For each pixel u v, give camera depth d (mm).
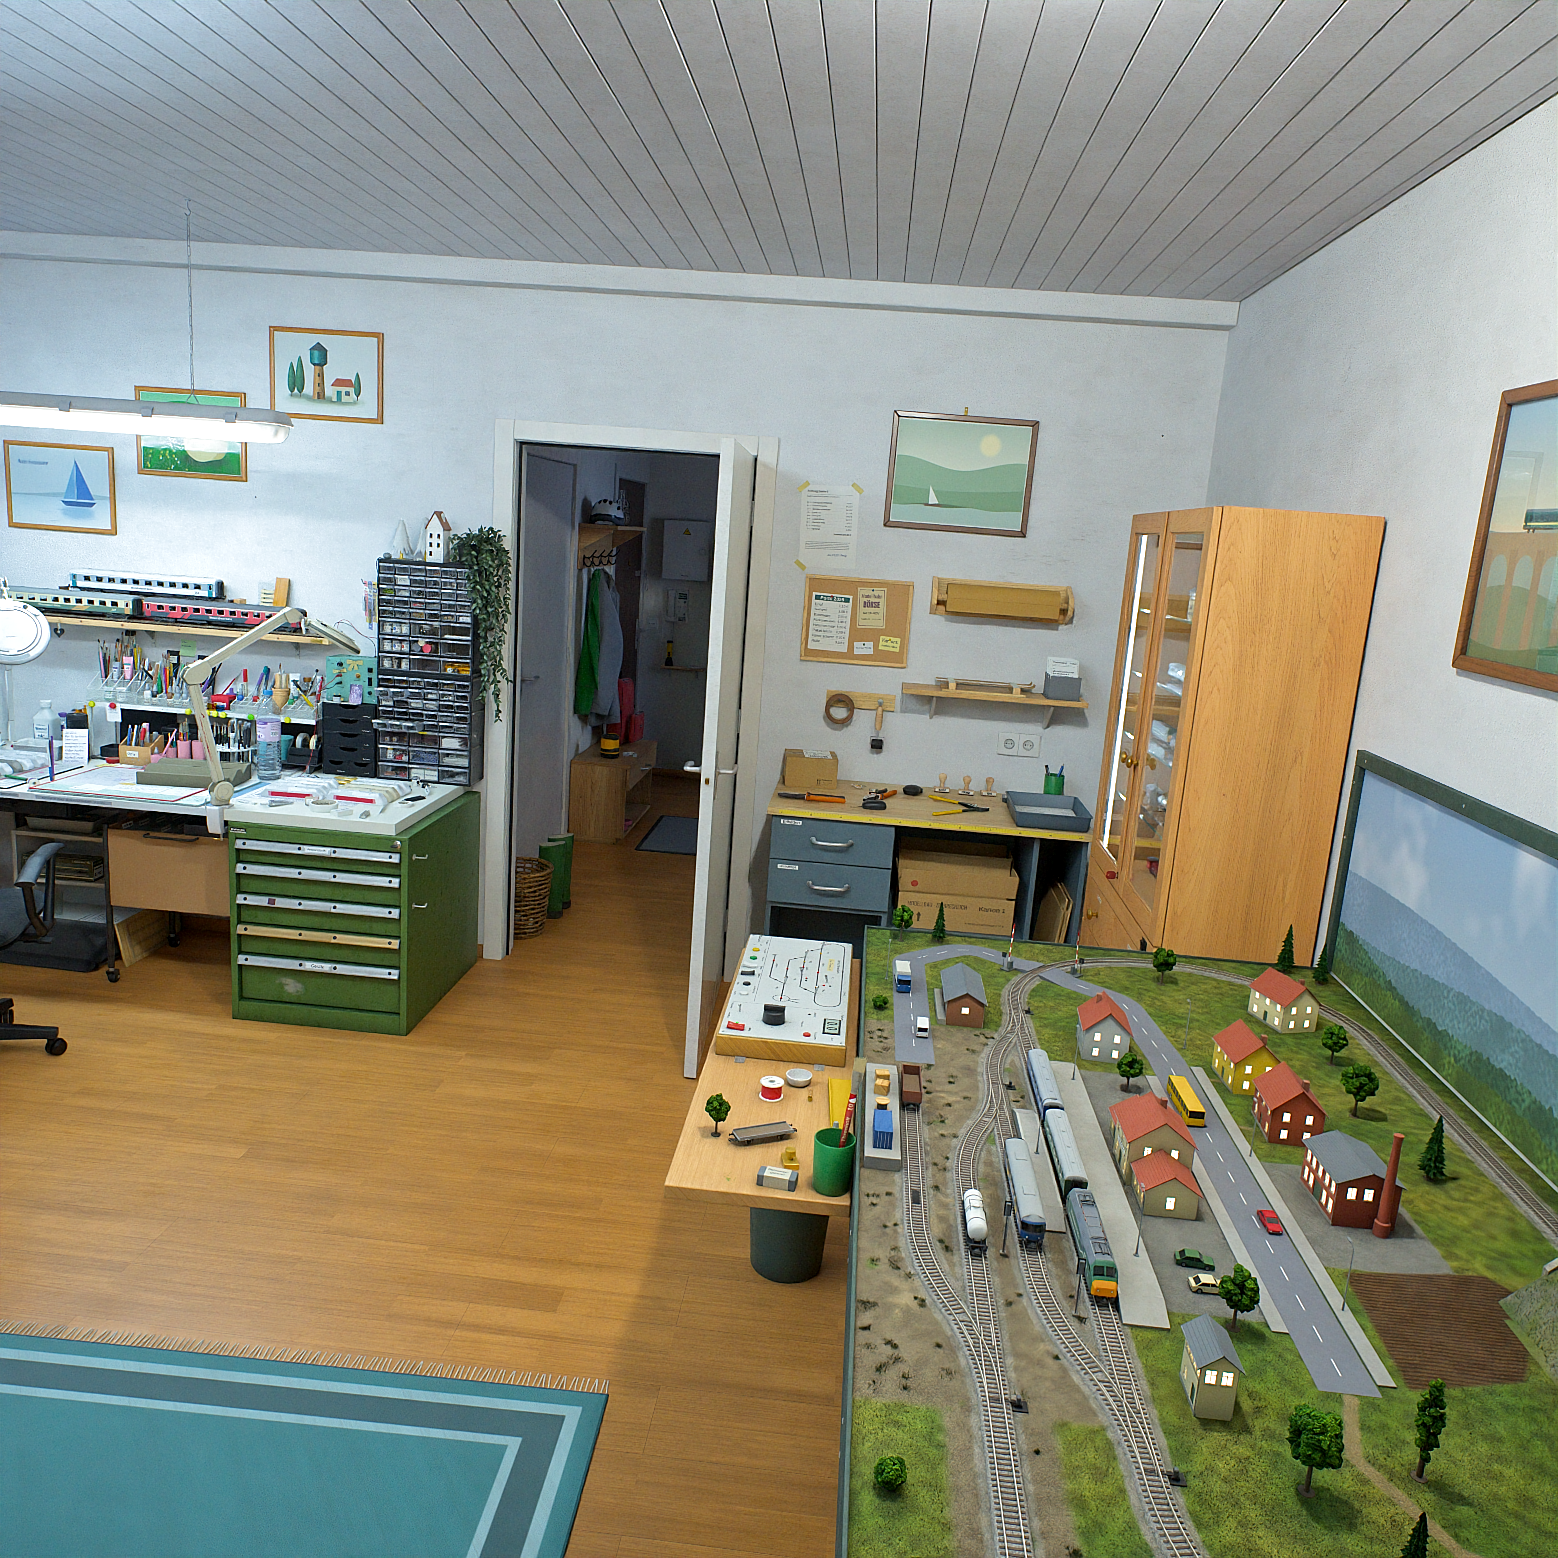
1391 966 2502
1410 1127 2057
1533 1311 1527
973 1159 1833
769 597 4459
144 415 3714
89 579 4618
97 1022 3992
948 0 1952
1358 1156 1757
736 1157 1955
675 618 8287
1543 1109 1926
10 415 3769
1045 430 4266
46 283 4452
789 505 4389
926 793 4412
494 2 2085
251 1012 4083
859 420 4311
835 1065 2313
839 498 4367
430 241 3997
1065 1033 2352
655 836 6852
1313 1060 2309
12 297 4472
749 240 3666
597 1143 3449
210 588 4569
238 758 4434
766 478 4361
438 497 4487
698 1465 2294
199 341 4447
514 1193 3166
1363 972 2634
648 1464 2287
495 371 4381
